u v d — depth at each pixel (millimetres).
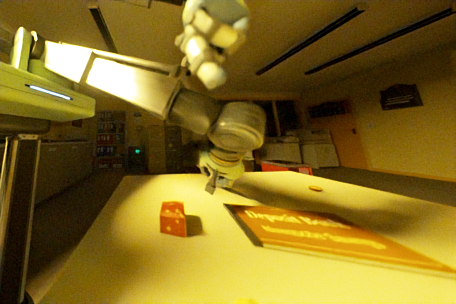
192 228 182
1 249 356
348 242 146
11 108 303
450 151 1889
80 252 146
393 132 2327
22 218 401
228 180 243
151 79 177
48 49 315
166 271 123
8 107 294
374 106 2517
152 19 1405
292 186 331
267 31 1594
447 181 1891
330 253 133
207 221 197
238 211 213
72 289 110
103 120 3145
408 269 119
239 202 254
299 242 147
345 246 141
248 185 344
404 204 234
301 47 1775
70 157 1854
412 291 104
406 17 1442
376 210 217
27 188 418
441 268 116
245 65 2327
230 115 135
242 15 126
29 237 413
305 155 2973
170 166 2708
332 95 3088
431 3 1294
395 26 1558
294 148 2809
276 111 3645
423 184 1795
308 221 184
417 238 157
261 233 162
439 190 1592
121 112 3424
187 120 158
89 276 120
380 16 1424
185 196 285
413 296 100
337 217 192
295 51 1855
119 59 252
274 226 175
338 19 1403
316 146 2846
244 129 122
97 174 2693
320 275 117
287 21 1462
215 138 150
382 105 2379
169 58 2083
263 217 195
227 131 132
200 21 101
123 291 108
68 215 1212
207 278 116
